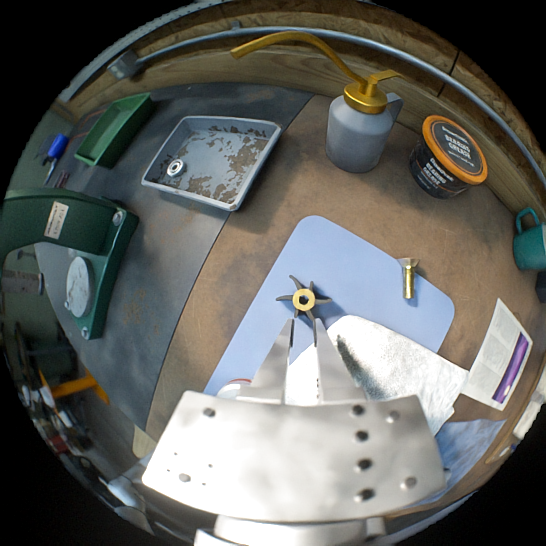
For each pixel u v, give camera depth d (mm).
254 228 264
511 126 74
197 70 263
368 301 236
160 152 261
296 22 119
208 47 198
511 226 206
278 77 256
